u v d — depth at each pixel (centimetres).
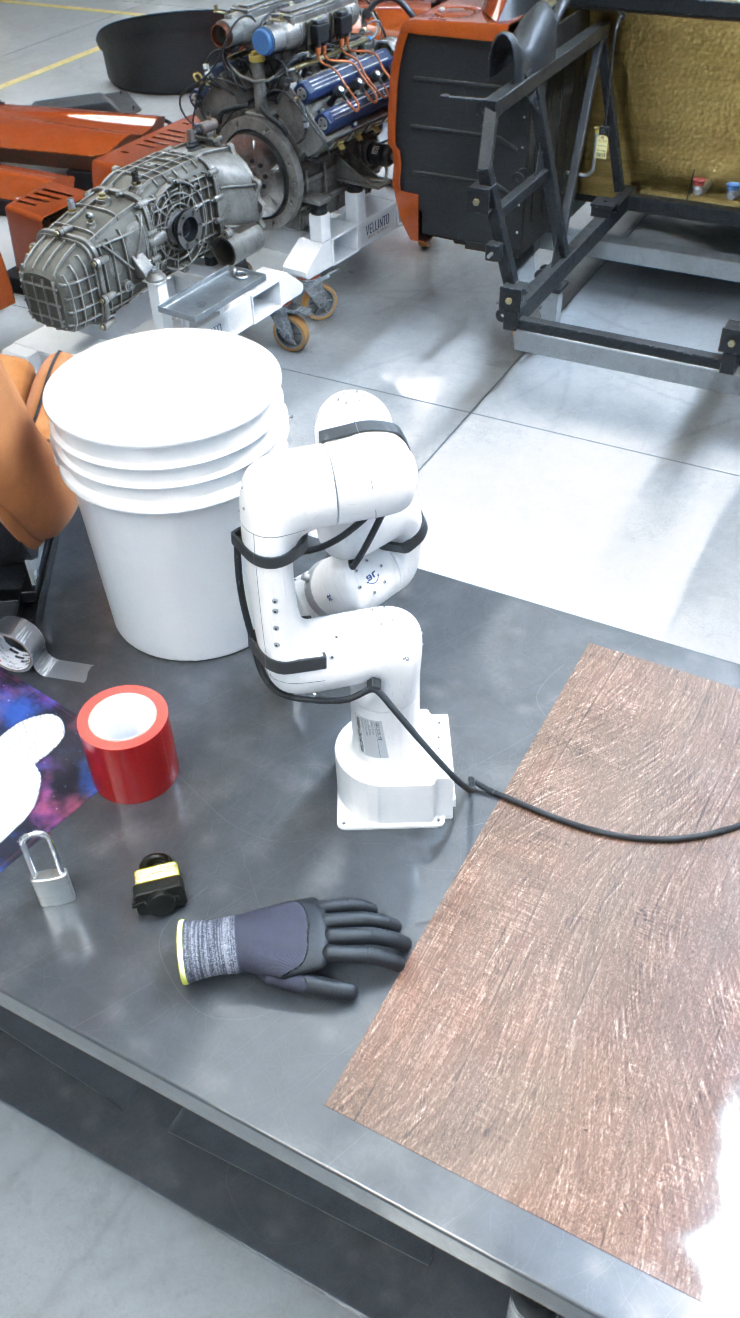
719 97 342.9
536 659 151.8
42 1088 174.2
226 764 139.3
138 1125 169.2
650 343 296.0
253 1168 163.1
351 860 127.5
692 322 393.8
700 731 140.6
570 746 139.4
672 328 390.8
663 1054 108.5
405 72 336.3
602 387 361.3
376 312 408.7
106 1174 177.6
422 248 451.5
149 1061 109.9
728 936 118.1
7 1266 167.9
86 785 137.4
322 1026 112.1
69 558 172.9
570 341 334.6
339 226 396.3
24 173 485.5
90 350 145.6
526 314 314.0
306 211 386.7
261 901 123.7
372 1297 150.3
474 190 289.5
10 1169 178.8
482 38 317.3
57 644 157.7
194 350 150.6
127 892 125.2
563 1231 96.8
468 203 292.6
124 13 779.8
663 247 383.8
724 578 285.3
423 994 114.3
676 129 356.4
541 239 400.8
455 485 321.7
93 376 147.5
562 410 351.3
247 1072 108.7
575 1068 107.7
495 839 128.9
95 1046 112.4
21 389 177.1
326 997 112.6
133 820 133.1
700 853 126.4
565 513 309.3
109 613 162.5
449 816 131.2
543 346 340.0
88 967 118.2
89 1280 166.0
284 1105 106.1
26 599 162.3
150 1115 170.3
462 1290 150.6
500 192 345.3
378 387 366.5
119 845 130.3
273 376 141.9
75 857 129.2
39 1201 174.9
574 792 133.8
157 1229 171.1
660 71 345.6
